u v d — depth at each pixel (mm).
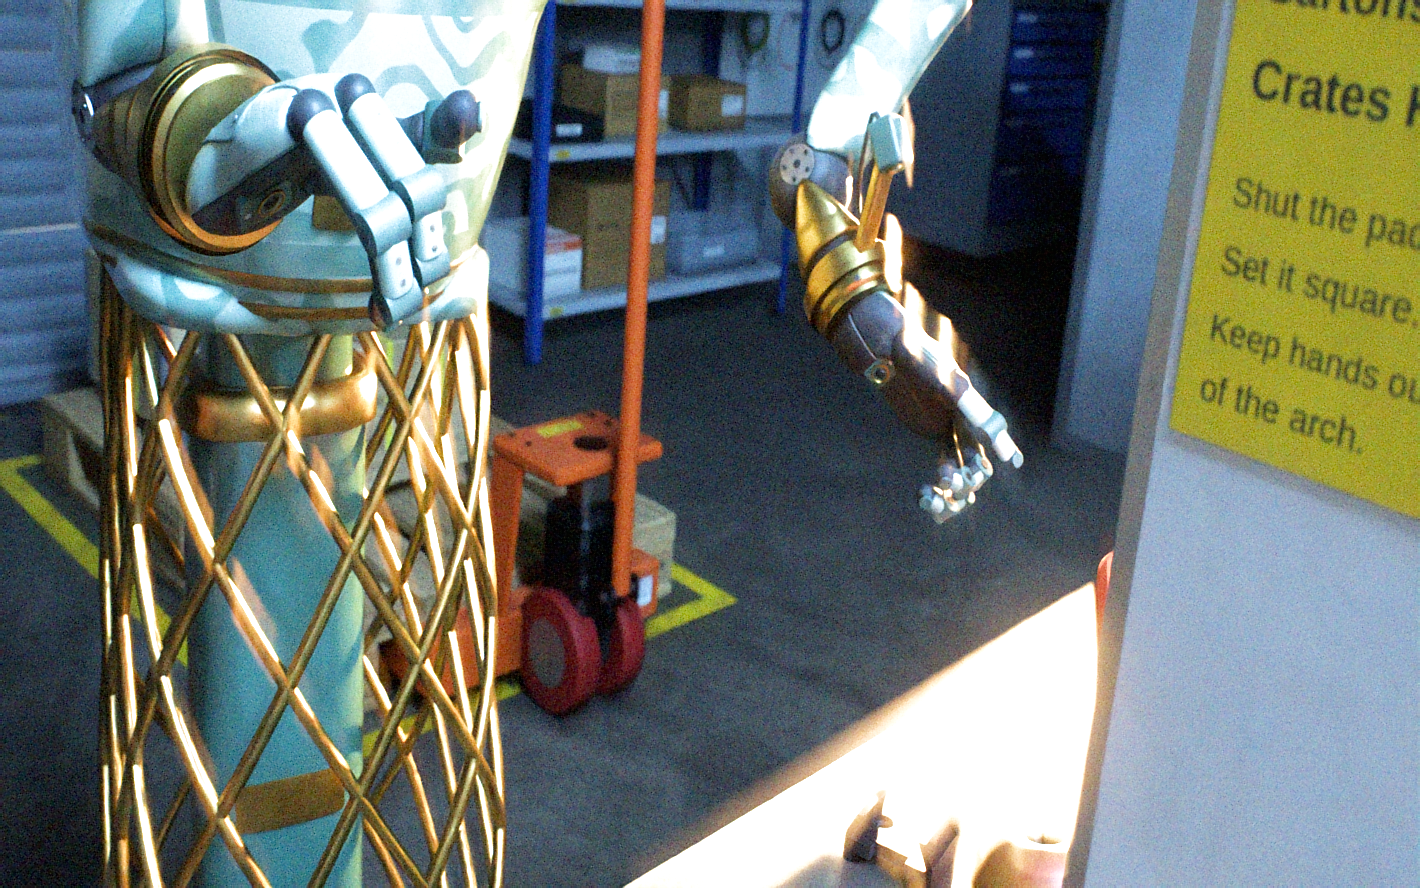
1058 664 825
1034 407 4186
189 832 1977
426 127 460
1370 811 309
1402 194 287
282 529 940
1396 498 296
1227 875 336
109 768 893
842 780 690
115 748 895
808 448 3657
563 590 2318
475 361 863
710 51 4902
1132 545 345
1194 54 325
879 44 880
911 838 633
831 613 2812
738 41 4962
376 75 698
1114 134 3630
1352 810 312
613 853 2039
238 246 528
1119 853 356
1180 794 342
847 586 2933
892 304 847
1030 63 5385
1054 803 692
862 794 681
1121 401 3717
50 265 3339
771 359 4336
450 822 875
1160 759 345
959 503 816
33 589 2550
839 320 858
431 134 458
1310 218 301
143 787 839
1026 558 3166
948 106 5480
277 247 732
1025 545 3233
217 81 504
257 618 947
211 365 903
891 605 2874
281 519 938
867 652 2680
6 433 3177
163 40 542
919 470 3599
